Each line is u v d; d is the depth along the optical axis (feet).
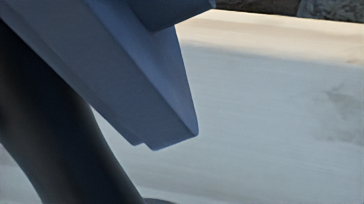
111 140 0.669
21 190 0.650
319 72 0.669
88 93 0.194
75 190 0.292
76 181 0.288
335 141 0.606
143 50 0.194
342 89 0.647
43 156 0.269
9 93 0.235
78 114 0.268
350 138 0.605
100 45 0.170
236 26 0.746
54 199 0.297
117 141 0.666
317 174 0.586
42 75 0.238
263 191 0.586
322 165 0.591
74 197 0.295
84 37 0.167
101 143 0.295
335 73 0.663
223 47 0.726
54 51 0.169
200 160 0.626
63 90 0.252
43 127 0.255
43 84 0.241
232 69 0.700
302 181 0.584
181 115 0.210
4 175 0.669
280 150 0.613
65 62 0.174
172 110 0.202
